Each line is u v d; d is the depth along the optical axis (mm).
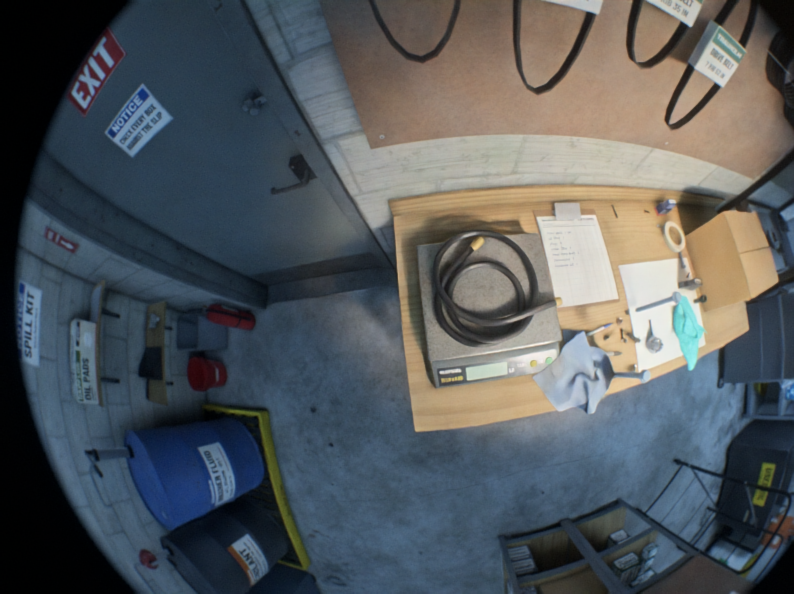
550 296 628
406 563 1151
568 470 1297
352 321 1567
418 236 748
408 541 1206
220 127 427
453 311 599
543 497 1260
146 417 784
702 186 644
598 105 375
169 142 369
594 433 1346
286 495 1280
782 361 645
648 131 419
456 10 180
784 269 525
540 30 236
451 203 733
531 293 632
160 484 456
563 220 745
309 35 219
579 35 205
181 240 818
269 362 1515
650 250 720
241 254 1115
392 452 1373
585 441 1337
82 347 325
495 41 264
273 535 1009
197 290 1049
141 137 283
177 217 670
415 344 677
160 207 571
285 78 281
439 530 1228
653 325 658
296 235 1074
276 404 1446
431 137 466
